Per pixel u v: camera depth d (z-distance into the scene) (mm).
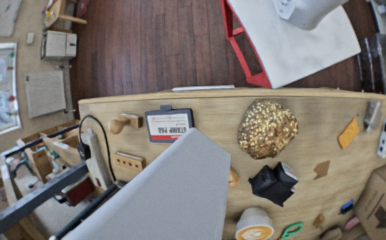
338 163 224
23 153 582
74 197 369
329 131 222
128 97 313
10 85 711
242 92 255
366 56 605
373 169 184
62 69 1438
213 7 1011
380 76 483
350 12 633
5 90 639
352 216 220
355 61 754
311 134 235
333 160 228
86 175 468
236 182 264
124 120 291
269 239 314
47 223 328
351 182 216
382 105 157
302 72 347
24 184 505
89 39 1365
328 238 217
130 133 332
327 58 311
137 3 1141
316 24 272
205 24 1061
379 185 134
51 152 527
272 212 290
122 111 325
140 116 315
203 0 1013
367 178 194
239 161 282
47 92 1178
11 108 752
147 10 1137
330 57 307
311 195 256
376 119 152
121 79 1345
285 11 309
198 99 276
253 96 252
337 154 223
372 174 181
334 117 214
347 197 224
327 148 229
